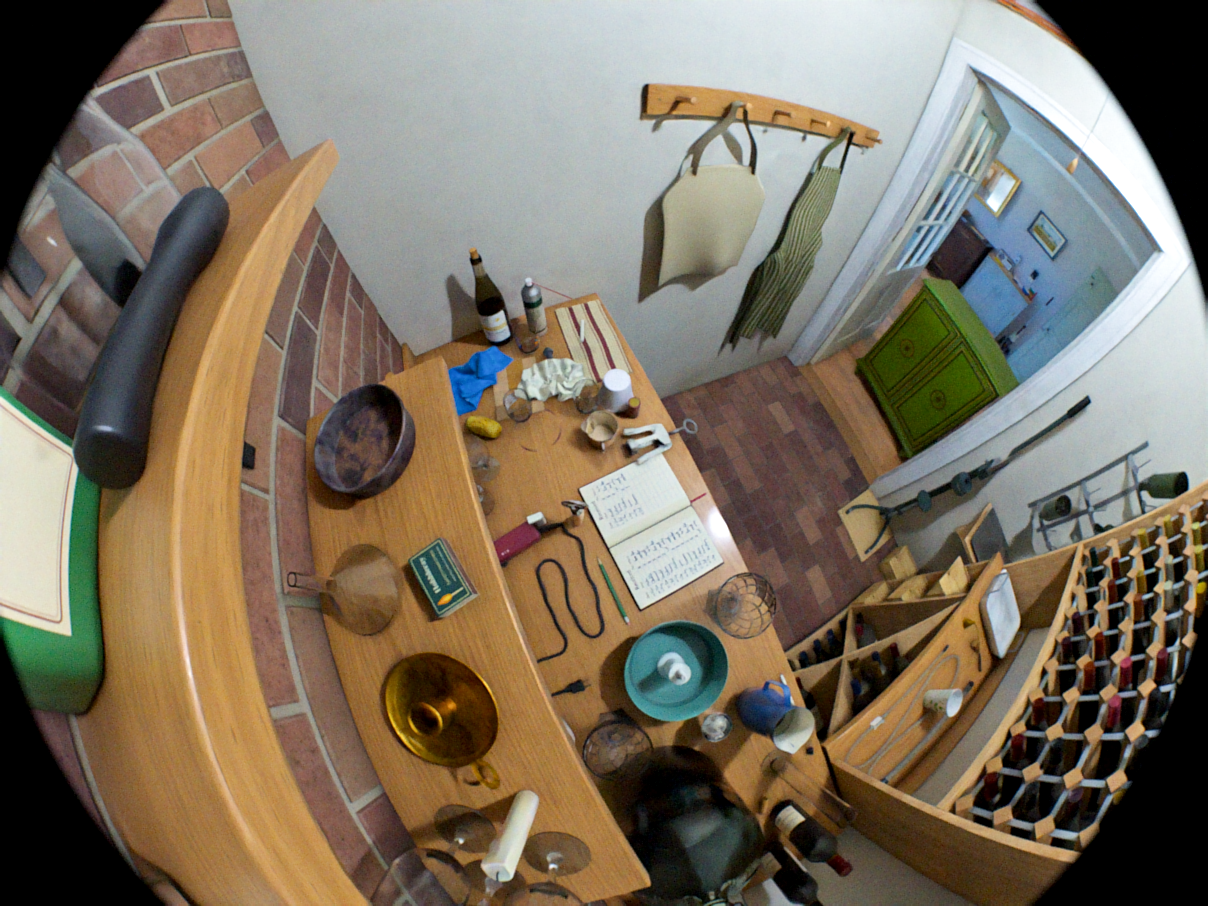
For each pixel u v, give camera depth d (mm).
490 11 259
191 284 70
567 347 963
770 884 358
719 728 557
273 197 92
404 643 269
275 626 201
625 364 936
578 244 864
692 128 616
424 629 275
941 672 570
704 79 487
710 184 737
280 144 285
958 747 397
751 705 536
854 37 311
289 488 296
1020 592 566
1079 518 439
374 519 314
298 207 101
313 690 207
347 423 353
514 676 262
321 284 466
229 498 53
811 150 717
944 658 586
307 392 381
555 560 739
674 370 1714
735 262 1080
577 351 955
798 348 1954
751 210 853
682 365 1699
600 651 668
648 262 1016
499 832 153
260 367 281
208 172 141
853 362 2088
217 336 55
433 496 325
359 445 342
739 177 739
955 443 1070
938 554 1278
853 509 1646
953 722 490
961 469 1070
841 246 1212
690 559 733
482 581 295
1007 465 808
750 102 543
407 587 290
